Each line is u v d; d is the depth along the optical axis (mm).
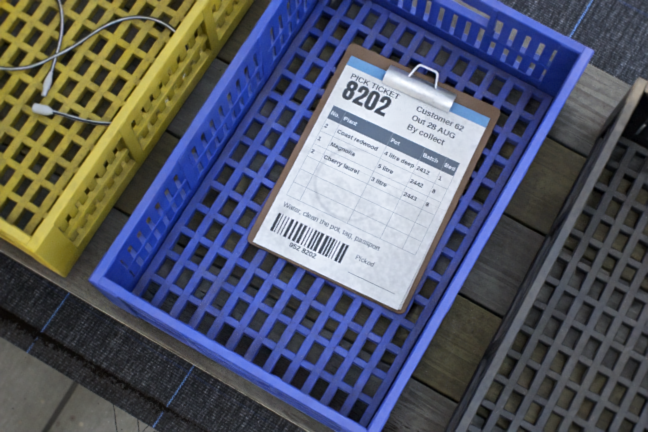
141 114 1384
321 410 1230
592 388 1408
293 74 1495
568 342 1423
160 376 1821
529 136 1477
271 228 1435
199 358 1412
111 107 1479
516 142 1475
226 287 1420
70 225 1361
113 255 1271
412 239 1434
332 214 1441
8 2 1527
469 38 1472
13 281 1857
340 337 1405
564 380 1394
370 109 1478
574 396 1392
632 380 1396
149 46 1520
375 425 1226
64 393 1813
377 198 1447
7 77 1506
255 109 1481
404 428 1392
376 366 1412
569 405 1392
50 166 1457
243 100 1441
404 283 1418
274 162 1467
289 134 1473
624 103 1333
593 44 1981
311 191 1448
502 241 1456
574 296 1424
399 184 1453
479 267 1446
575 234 1443
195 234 1436
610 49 1979
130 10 1516
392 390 1236
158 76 1339
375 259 1426
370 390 1404
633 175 1465
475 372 1386
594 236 1459
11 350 1829
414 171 1457
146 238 1357
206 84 1507
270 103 1501
